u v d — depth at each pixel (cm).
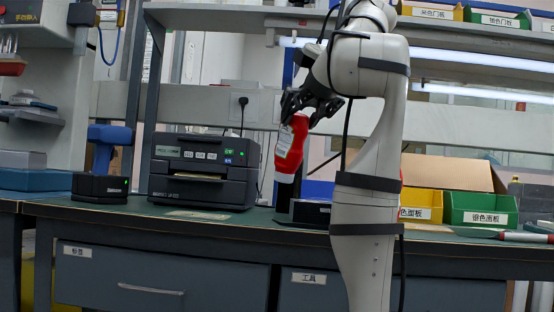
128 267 112.9
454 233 123.0
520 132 177.9
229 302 110.8
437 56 159.2
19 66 150.3
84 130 178.5
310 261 110.7
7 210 114.6
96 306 113.4
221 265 111.1
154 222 111.3
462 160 217.4
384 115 84.1
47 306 115.8
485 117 179.2
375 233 82.2
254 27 177.5
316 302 109.1
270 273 111.8
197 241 113.0
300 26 161.6
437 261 108.3
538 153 180.3
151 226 111.3
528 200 195.6
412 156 219.0
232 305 110.7
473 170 213.7
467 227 148.0
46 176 146.8
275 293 125.1
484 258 105.0
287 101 129.2
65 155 170.4
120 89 191.3
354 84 84.7
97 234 115.0
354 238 82.8
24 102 160.3
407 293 107.5
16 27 145.5
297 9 158.0
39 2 144.7
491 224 151.6
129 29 194.8
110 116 191.4
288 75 197.0
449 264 108.0
